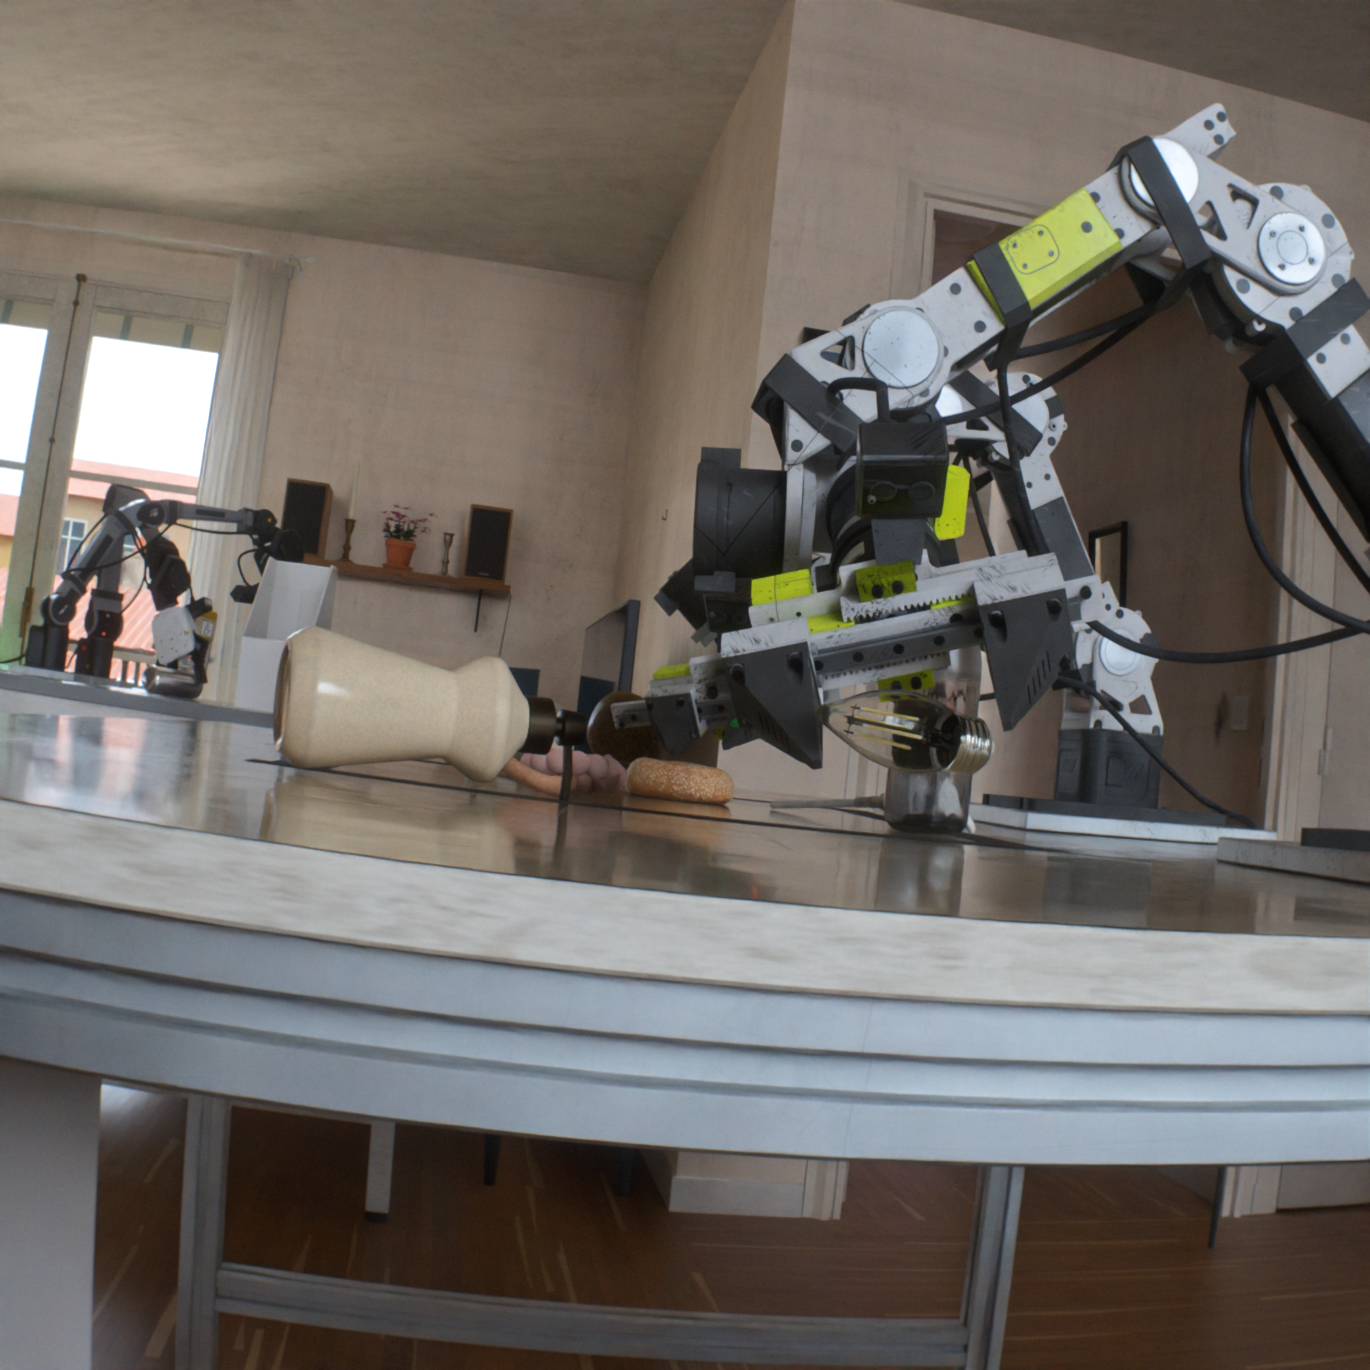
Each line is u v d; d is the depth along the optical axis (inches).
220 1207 64.69
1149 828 51.20
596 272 220.13
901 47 130.56
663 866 18.91
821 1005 16.13
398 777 35.57
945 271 202.50
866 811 54.78
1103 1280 104.71
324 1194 105.54
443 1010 15.46
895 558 29.21
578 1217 109.77
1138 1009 16.35
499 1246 100.36
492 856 17.18
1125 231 33.12
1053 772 182.25
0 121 176.75
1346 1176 126.67
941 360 32.36
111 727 39.53
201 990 15.44
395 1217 103.11
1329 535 34.84
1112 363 180.13
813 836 31.48
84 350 205.64
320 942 15.34
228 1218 96.07
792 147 127.35
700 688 29.57
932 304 32.80
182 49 153.34
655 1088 15.74
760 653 28.49
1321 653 131.67
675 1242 106.54
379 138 175.51
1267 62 131.71
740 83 151.76
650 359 207.59
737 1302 94.91
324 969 15.31
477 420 216.50
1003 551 210.08
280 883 14.98
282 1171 109.26
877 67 129.86
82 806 15.31
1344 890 26.99
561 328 220.53
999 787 199.52
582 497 218.23
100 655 133.11
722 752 120.08
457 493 214.70
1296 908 21.30
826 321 126.07
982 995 16.04
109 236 208.62
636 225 198.13
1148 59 135.05
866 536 30.82
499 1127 15.40
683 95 156.11
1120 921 17.14
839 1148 15.96
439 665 201.66
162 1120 116.48
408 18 143.32
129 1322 74.99
